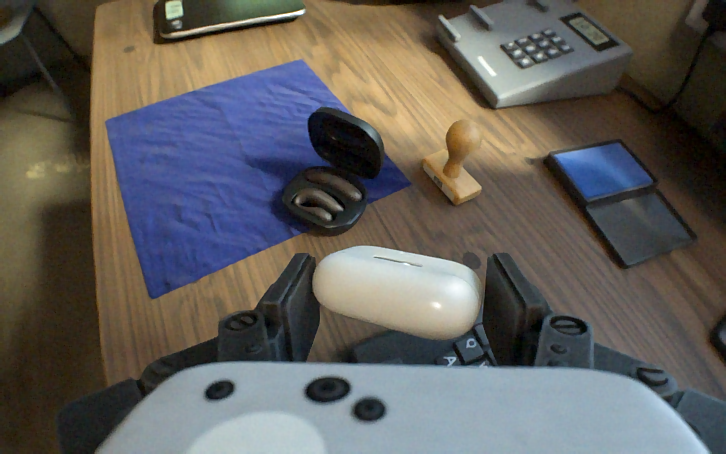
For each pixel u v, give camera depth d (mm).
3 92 1591
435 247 338
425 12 602
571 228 358
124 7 590
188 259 318
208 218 343
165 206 349
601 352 89
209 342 101
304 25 558
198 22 521
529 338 97
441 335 114
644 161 422
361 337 287
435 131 429
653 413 54
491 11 529
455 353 268
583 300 314
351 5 604
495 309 124
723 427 63
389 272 121
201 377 69
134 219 339
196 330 284
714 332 291
